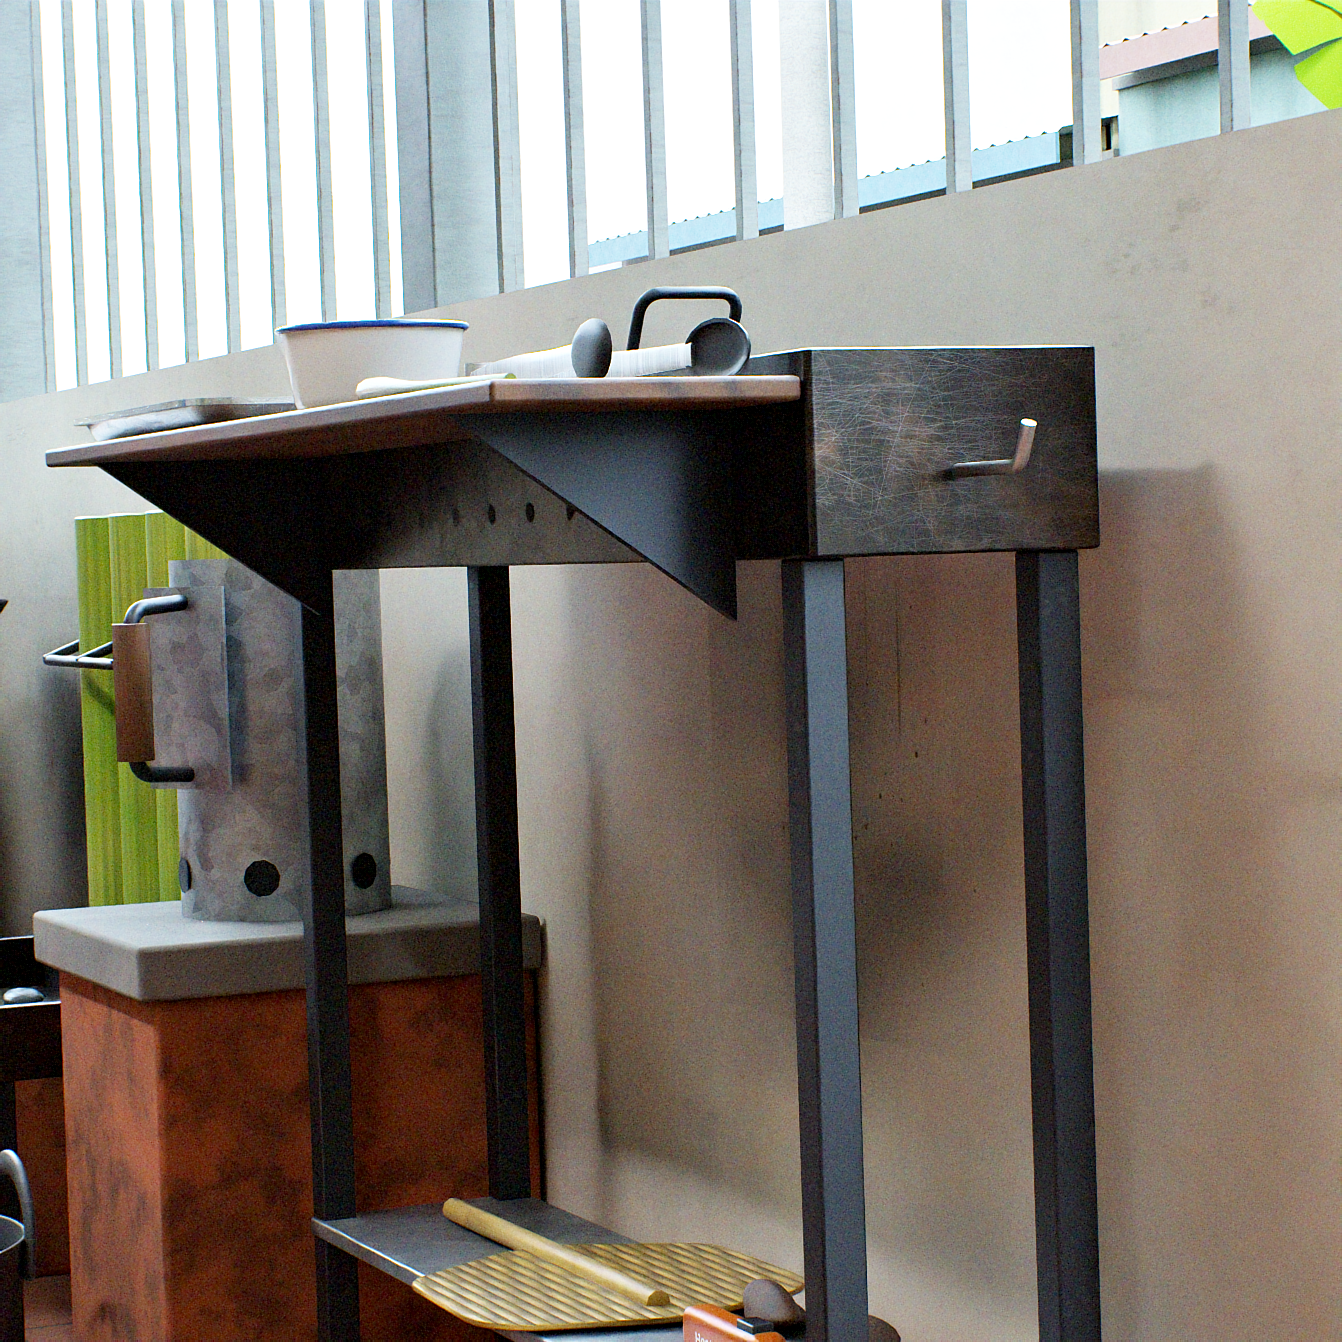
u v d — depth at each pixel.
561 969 2.545
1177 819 1.767
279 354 3.091
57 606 3.868
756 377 1.640
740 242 2.208
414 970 2.526
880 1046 2.082
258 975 2.478
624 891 2.430
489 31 2.778
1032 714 1.734
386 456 2.200
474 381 1.691
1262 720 1.693
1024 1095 1.925
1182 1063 1.774
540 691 2.557
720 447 1.726
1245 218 1.687
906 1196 2.060
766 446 1.692
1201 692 1.741
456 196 2.829
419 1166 2.546
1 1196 2.784
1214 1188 1.752
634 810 2.407
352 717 2.611
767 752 2.207
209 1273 2.484
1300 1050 1.677
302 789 2.400
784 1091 2.207
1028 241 1.878
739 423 1.719
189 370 3.352
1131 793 1.807
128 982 2.467
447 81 2.823
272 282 3.326
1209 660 1.733
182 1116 2.473
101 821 3.234
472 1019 2.561
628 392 1.612
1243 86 1.819
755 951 2.237
